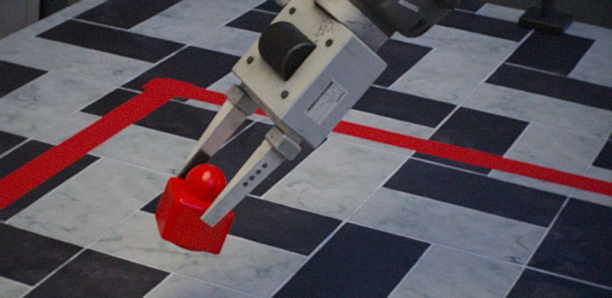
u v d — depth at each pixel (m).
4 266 1.139
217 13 1.770
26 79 1.520
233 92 1.071
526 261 1.213
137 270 1.150
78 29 1.679
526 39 1.768
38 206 1.243
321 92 1.003
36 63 1.566
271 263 1.179
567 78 1.647
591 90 1.616
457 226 1.267
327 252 1.204
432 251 1.219
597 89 1.621
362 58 1.005
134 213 1.245
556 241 1.253
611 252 1.240
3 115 1.424
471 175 1.372
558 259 1.221
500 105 1.550
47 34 1.656
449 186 1.344
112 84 1.523
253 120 1.459
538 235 1.261
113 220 1.229
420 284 1.163
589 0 2.771
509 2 2.845
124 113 1.451
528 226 1.277
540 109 1.548
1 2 2.461
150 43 1.651
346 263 1.188
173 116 1.453
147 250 1.183
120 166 1.332
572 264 1.214
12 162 1.323
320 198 1.300
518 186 1.356
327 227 1.247
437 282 1.168
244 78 1.051
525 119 1.517
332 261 1.189
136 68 1.573
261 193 1.301
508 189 1.348
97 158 1.345
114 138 1.391
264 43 1.033
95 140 1.383
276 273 1.163
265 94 1.024
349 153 1.399
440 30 1.773
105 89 1.509
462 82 1.607
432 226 1.263
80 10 1.745
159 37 1.672
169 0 1.805
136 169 1.329
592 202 1.334
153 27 1.704
